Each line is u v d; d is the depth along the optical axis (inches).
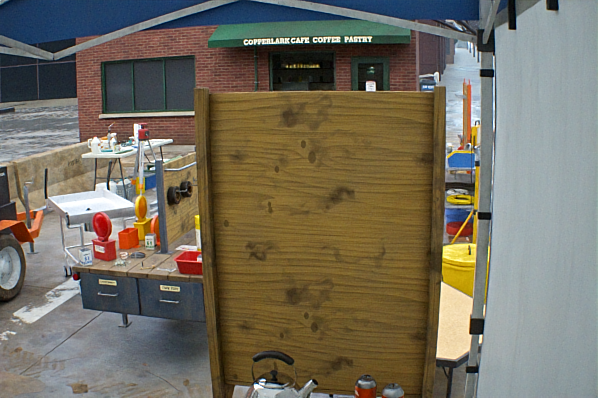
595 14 24.60
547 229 37.55
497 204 69.30
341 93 76.00
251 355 85.68
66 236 280.27
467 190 265.94
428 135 74.74
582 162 27.83
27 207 248.63
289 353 84.37
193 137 618.90
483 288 77.13
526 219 46.63
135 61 622.38
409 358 80.85
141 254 160.33
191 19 80.62
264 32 556.80
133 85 626.62
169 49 606.39
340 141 77.19
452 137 651.34
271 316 83.80
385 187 77.12
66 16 84.26
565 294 30.89
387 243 78.44
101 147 356.58
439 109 72.12
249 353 85.69
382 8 75.25
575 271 28.69
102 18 83.09
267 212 80.99
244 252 82.77
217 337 84.39
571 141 30.60
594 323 24.54
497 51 68.19
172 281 146.68
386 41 525.06
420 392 81.50
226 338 85.97
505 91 61.19
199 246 164.85
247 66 593.29
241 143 79.92
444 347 129.98
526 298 45.08
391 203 77.35
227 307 84.94
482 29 70.65
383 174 76.86
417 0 73.91
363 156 76.95
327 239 80.00
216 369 85.37
